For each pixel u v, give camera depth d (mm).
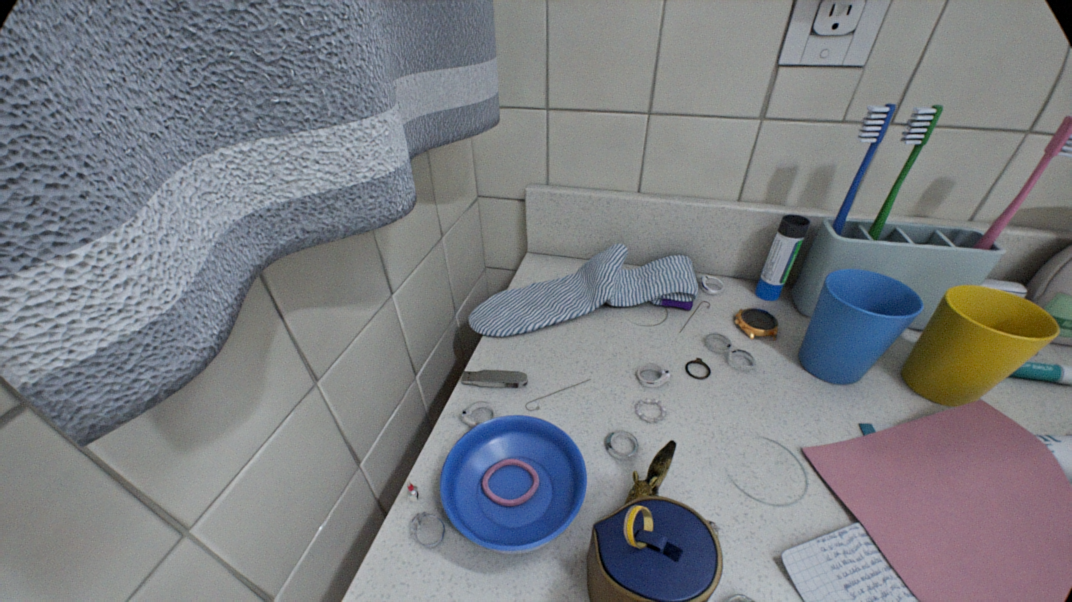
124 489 193
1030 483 281
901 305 350
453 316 534
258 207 179
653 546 230
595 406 366
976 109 370
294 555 310
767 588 255
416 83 284
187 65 144
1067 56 329
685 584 201
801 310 448
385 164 204
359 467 381
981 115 371
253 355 250
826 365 369
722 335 423
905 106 382
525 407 367
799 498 298
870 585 254
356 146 190
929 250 376
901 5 342
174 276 131
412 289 424
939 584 253
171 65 140
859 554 266
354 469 370
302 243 200
